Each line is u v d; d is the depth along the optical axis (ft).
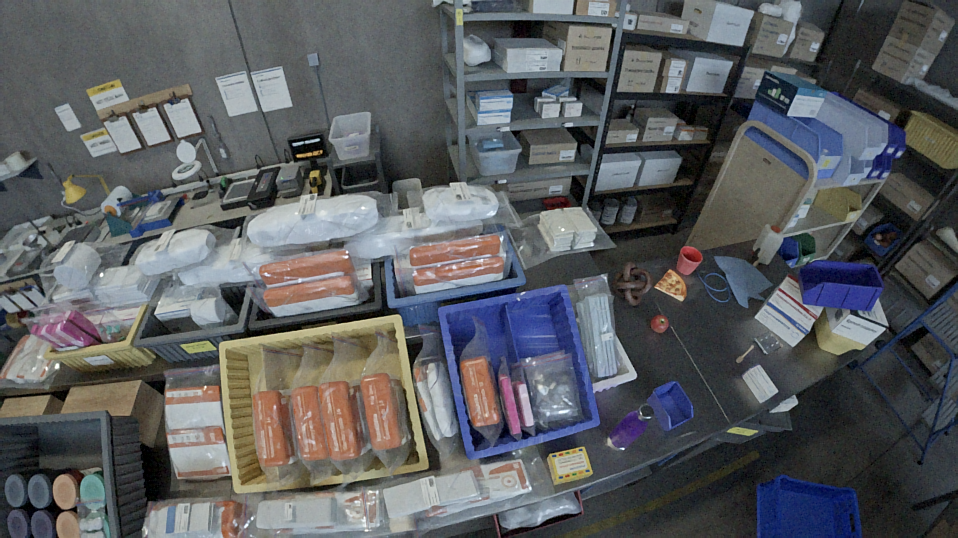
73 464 2.473
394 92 7.992
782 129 5.482
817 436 6.131
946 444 5.352
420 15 6.887
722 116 8.052
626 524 5.397
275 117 7.591
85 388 2.976
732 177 6.840
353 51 7.076
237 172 8.227
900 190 6.800
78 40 4.872
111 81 5.694
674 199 11.115
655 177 9.304
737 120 8.644
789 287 3.981
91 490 2.113
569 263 4.441
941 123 5.881
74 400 2.852
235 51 6.302
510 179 7.314
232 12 5.780
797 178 5.299
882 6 6.806
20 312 6.506
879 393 6.630
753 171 6.258
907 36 5.526
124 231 6.528
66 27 4.605
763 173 6.025
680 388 3.517
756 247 5.258
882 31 7.077
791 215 5.527
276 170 7.585
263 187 7.087
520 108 7.074
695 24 6.748
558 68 5.878
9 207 6.365
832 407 6.561
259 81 6.900
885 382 6.820
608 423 3.523
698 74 7.299
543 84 8.691
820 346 3.990
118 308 3.209
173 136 7.046
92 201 7.288
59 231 6.624
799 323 3.886
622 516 5.503
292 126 7.871
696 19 6.672
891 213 8.195
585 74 6.002
